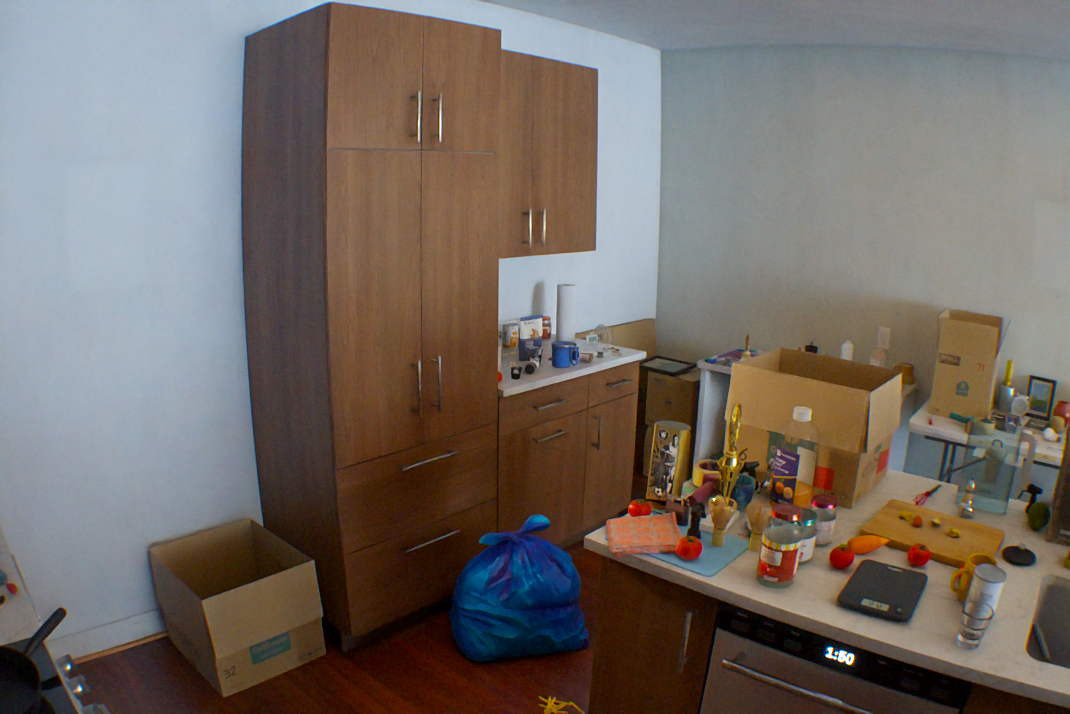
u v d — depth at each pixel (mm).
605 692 1758
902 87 3349
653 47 4300
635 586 1641
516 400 3003
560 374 3141
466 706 2364
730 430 1671
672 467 1753
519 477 3099
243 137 2566
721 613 1483
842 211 3764
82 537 2345
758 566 1451
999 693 1032
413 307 2542
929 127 3291
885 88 3422
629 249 4454
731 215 4272
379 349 2468
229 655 2295
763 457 1959
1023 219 3005
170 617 2504
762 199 4106
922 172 3378
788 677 1377
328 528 2532
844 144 3673
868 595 1325
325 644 2692
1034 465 3126
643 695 1669
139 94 2241
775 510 1413
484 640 2595
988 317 3222
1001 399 3145
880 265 3658
